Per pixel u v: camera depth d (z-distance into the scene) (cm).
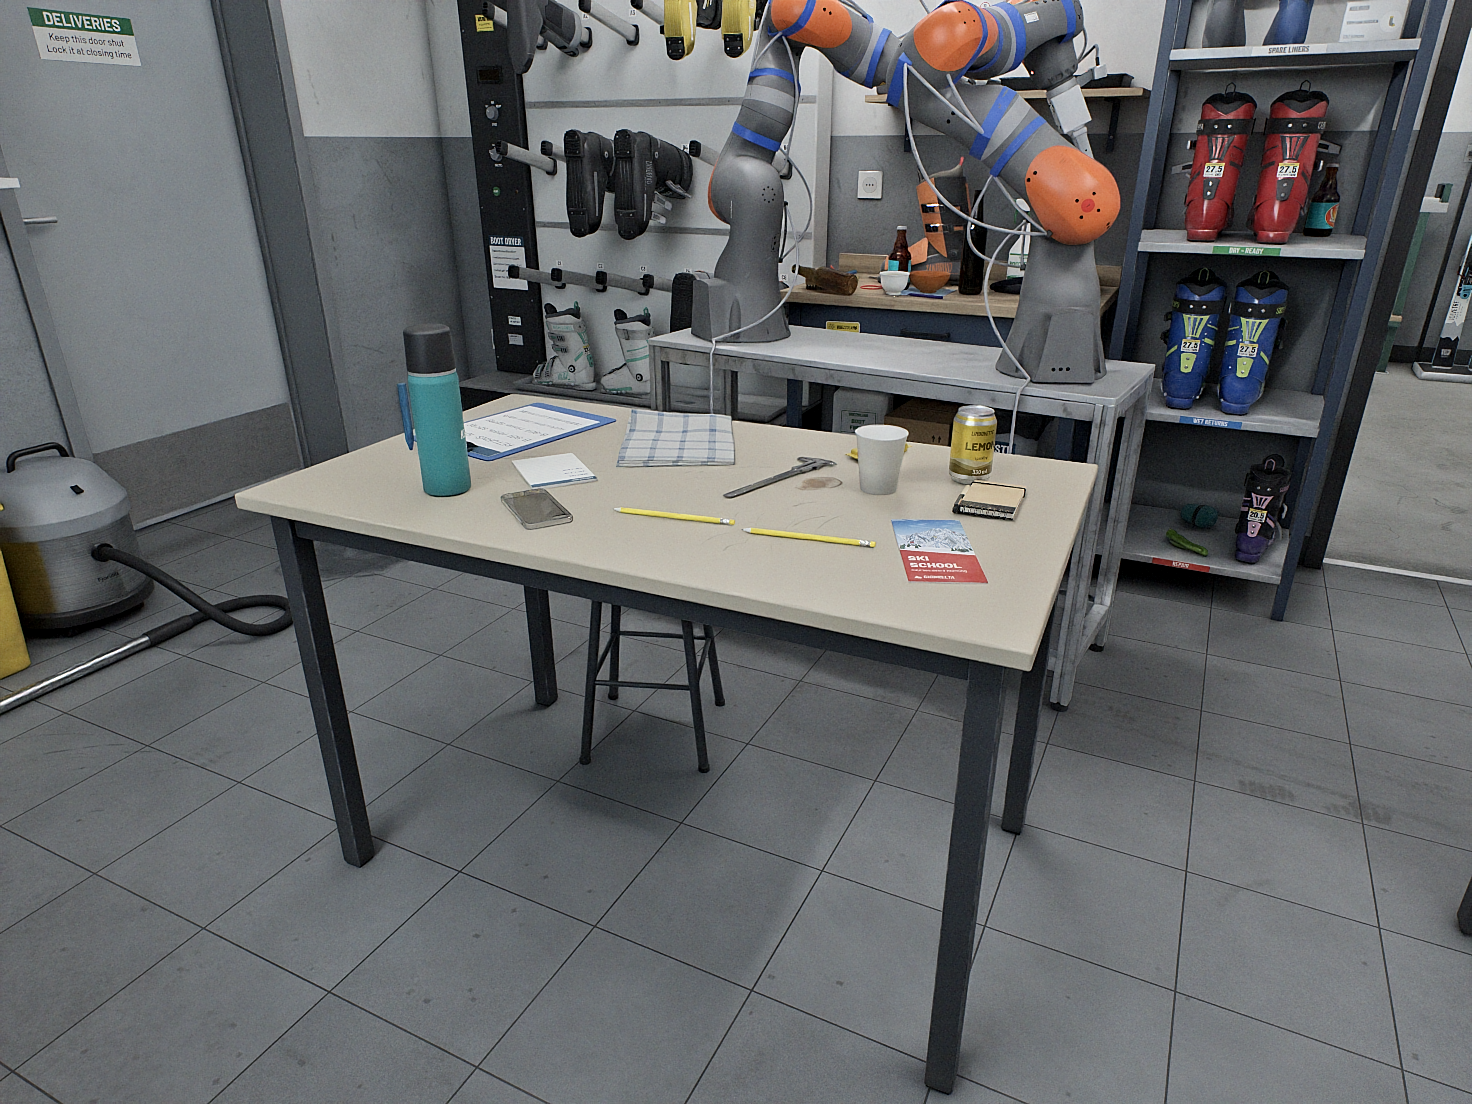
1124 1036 143.0
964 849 117.0
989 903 167.6
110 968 155.4
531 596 214.6
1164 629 261.0
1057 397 198.6
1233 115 237.4
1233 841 182.4
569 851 180.1
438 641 255.8
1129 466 228.6
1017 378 209.0
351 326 363.5
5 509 241.6
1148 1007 147.7
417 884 172.3
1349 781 199.4
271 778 201.2
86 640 257.1
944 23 183.4
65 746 212.2
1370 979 152.7
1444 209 504.3
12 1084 136.7
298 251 343.9
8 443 266.5
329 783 169.6
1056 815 189.4
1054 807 191.6
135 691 233.2
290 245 344.6
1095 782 199.0
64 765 205.8
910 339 250.4
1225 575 267.4
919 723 219.2
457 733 216.1
